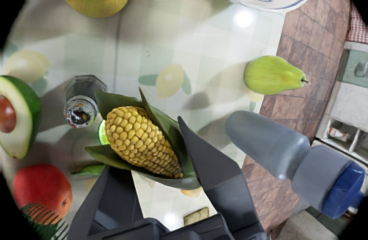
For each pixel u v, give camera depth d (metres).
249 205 0.091
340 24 1.683
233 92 0.308
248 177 1.800
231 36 0.268
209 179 0.082
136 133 0.114
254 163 1.762
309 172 0.179
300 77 0.226
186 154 0.143
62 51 0.181
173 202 0.338
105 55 0.203
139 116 0.119
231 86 0.302
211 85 0.283
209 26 0.247
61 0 0.163
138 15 0.203
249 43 0.288
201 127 0.304
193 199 0.361
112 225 0.099
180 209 0.355
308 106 1.869
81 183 0.242
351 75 1.767
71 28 0.177
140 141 0.116
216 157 0.092
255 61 0.274
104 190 0.107
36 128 0.157
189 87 0.267
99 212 0.095
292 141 0.213
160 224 0.080
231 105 0.317
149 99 0.246
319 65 1.714
